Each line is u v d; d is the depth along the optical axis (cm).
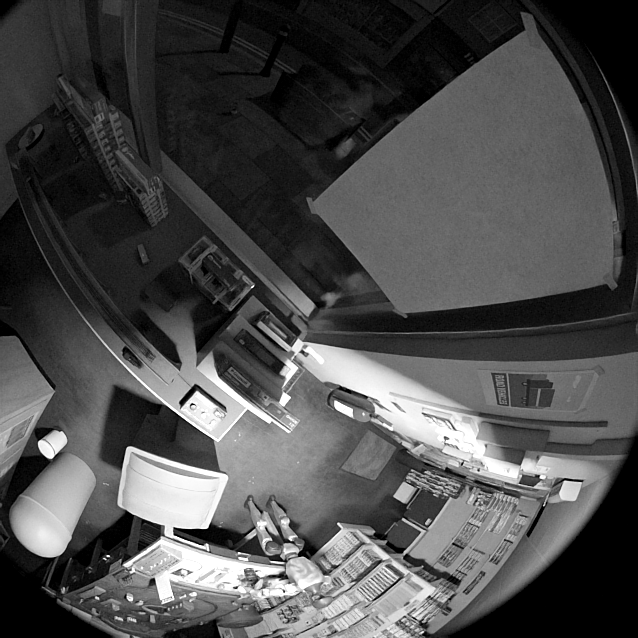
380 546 128.0
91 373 119.2
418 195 32.2
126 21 19.7
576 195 8.5
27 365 81.3
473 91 13.1
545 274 19.3
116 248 91.7
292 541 93.4
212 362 72.3
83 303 81.0
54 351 107.5
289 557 72.2
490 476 91.3
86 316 80.8
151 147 84.5
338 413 191.2
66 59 43.2
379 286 58.4
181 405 90.0
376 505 191.1
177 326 98.8
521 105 9.0
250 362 88.0
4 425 34.1
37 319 103.8
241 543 112.1
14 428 44.7
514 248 23.0
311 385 185.6
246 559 64.9
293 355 107.1
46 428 86.1
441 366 47.0
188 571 42.2
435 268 40.3
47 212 62.3
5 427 35.0
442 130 20.9
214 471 78.7
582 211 8.4
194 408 87.9
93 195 88.2
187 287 103.6
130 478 59.9
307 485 165.5
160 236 101.7
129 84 45.0
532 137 10.6
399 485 210.7
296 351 108.0
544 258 18.4
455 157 22.4
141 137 75.6
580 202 8.2
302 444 172.5
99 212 89.3
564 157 7.6
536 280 21.6
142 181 63.6
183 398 93.4
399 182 33.1
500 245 25.2
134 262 94.8
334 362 111.4
